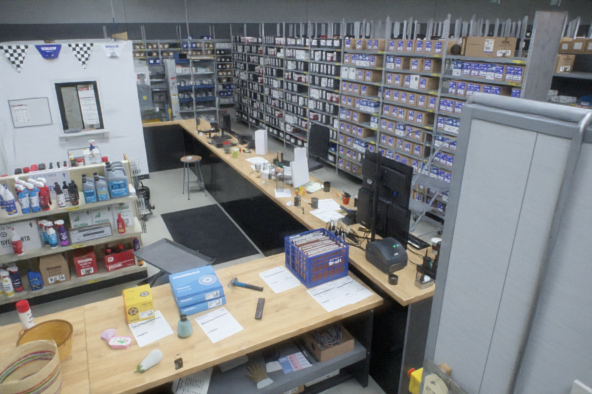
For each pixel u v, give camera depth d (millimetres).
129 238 4772
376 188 3142
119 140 7296
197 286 2862
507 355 1164
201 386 2712
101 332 2624
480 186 1151
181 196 6906
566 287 978
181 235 5563
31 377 1971
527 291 1074
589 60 5438
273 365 2890
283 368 2884
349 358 2995
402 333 2824
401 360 2890
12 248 3941
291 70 8847
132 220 4482
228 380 2789
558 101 5490
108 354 2444
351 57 6886
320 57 7728
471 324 1266
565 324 995
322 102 7933
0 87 6242
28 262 4345
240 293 3001
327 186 4424
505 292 1136
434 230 5691
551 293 1015
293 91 8993
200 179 7417
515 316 1119
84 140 7036
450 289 1319
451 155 5354
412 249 3284
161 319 2740
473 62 4865
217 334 2600
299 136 9068
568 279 970
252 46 10617
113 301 2926
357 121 7019
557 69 5400
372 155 3235
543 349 1059
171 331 2630
